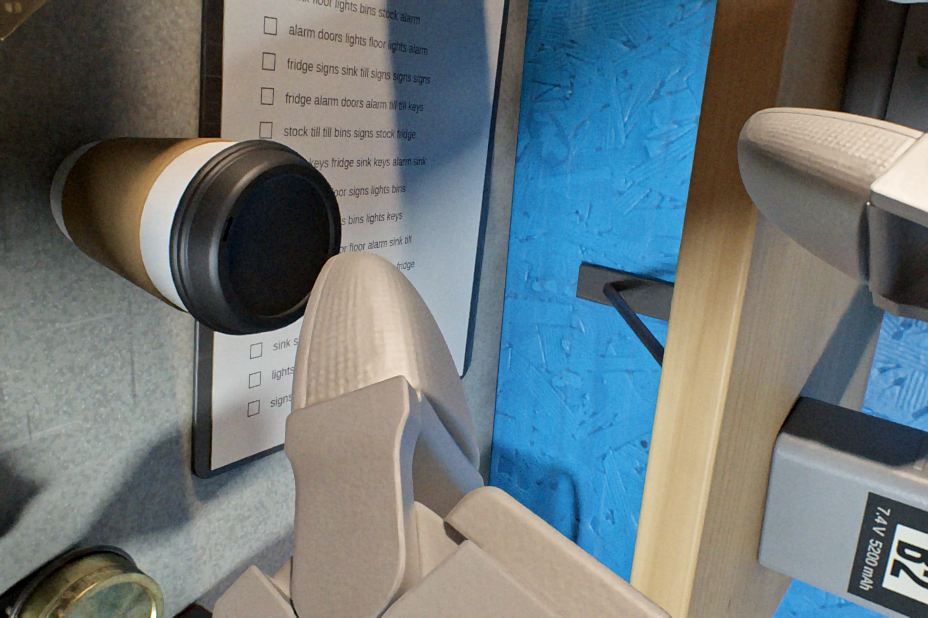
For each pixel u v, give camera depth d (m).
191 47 0.342
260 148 0.261
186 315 0.372
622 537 0.588
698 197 0.207
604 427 0.577
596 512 0.597
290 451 0.083
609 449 0.579
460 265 0.536
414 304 0.101
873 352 0.450
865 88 0.234
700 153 0.204
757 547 0.302
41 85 0.296
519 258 0.589
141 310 0.352
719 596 0.267
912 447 0.271
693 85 0.489
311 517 0.077
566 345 0.581
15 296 0.306
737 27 0.193
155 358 0.364
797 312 0.263
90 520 0.356
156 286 0.269
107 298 0.338
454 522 0.074
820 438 0.278
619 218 0.536
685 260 0.212
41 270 0.312
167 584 0.400
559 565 0.068
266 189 0.256
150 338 0.359
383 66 0.433
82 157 0.295
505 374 0.619
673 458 0.227
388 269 0.105
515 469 0.633
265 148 0.262
